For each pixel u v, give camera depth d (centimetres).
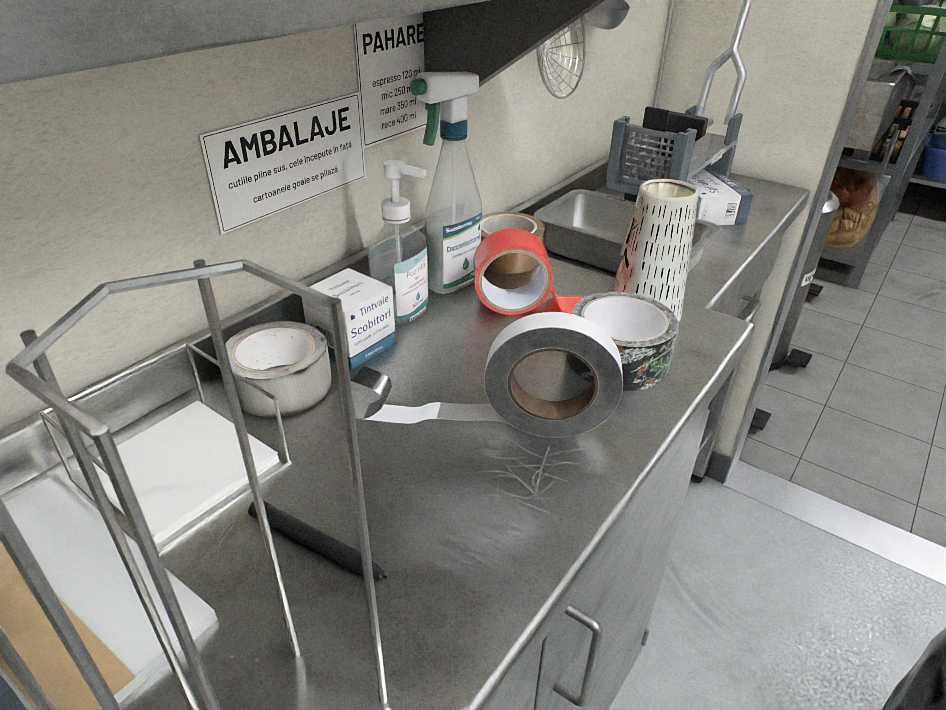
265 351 70.7
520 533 54.2
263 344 70.2
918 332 248.3
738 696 134.4
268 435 63.4
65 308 57.1
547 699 71.1
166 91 57.6
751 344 159.4
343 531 54.1
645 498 76.1
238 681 43.3
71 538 51.6
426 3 39.0
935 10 223.8
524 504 56.7
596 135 128.8
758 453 193.0
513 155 106.9
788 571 159.5
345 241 82.3
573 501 57.1
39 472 58.6
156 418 65.1
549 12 69.8
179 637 24.9
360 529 32.7
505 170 106.6
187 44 28.4
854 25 119.1
